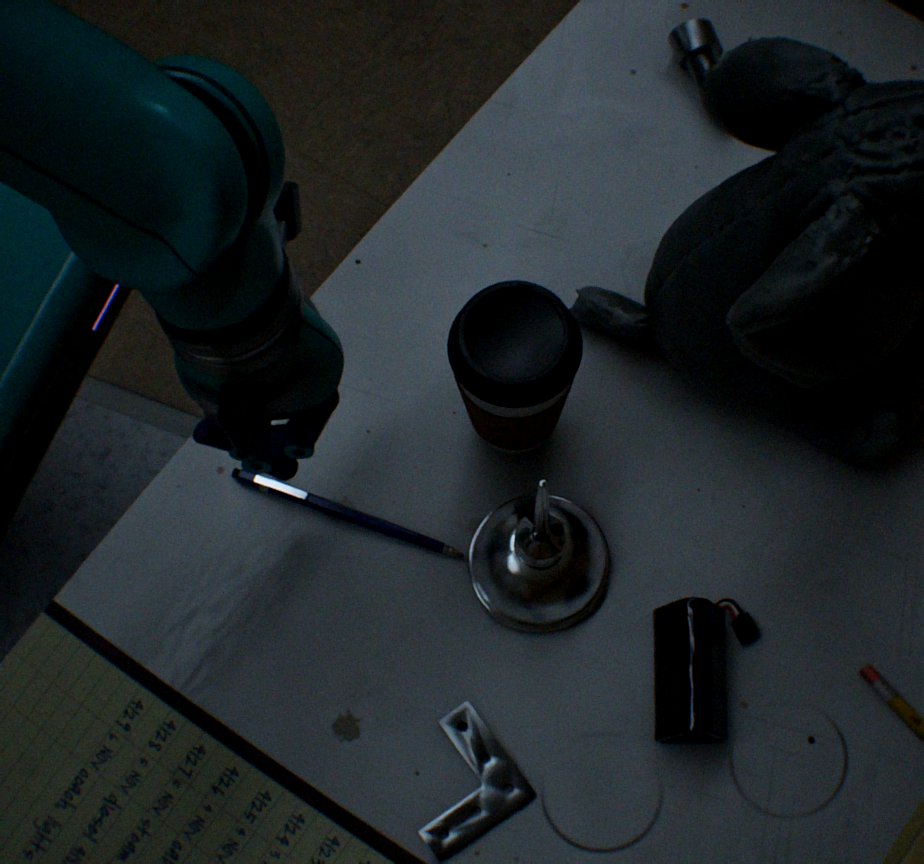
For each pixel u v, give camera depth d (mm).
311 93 1773
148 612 730
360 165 1728
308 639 724
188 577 738
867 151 592
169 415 1338
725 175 827
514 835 683
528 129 842
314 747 702
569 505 725
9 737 693
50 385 805
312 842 672
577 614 719
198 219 467
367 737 703
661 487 752
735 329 631
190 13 1833
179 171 459
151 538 746
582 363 781
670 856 677
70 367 822
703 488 751
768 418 729
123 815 677
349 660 719
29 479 821
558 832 683
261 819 676
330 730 705
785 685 709
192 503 754
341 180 1720
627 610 726
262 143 486
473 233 814
